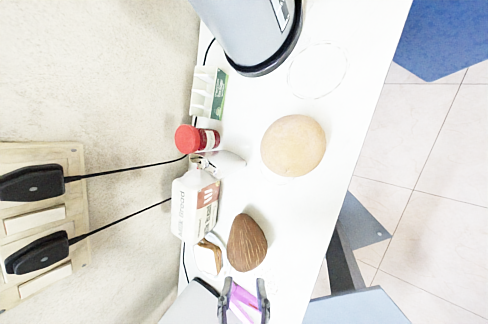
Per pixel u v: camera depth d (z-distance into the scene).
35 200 0.172
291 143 0.184
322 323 0.406
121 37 0.245
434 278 0.772
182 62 0.358
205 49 0.366
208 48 0.355
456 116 0.679
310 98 0.261
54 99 0.198
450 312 0.756
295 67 0.268
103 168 0.265
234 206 0.373
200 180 0.323
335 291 0.509
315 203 0.276
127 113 0.278
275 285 0.338
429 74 0.658
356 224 0.907
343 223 0.942
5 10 0.156
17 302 0.194
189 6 0.340
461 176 0.691
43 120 0.194
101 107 0.243
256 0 0.167
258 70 0.283
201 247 0.409
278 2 0.186
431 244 0.764
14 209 0.175
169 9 0.302
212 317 0.376
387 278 0.870
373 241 0.874
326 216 0.269
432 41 0.544
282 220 0.313
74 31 0.200
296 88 0.271
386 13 0.203
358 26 0.219
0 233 0.170
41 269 0.207
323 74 0.248
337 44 0.234
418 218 0.778
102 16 0.220
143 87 0.293
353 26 0.222
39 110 0.189
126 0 0.240
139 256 0.377
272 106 0.297
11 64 0.165
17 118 0.177
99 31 0.221
